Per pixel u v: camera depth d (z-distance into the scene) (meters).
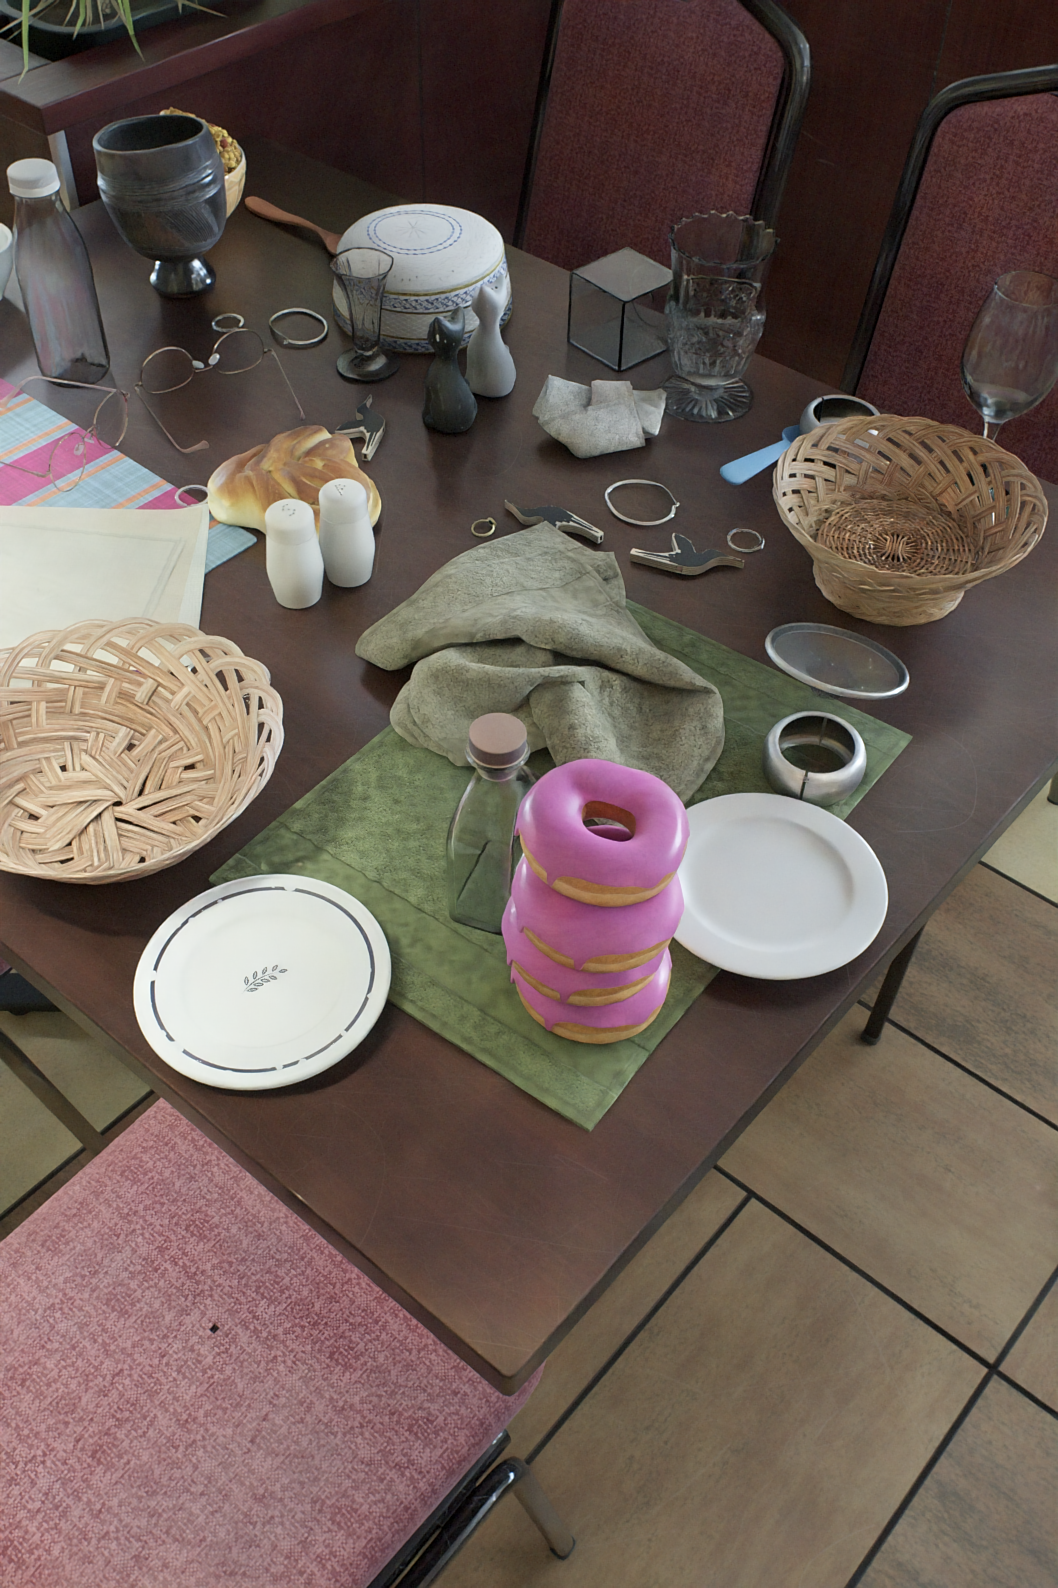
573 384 1.443
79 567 1.292
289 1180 0.915
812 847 1.083
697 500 1.382
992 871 2.076
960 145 1.685
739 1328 1.634
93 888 1.064
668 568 1.311
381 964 1.000
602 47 1.923
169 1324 1.136
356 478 1.320
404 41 2.062
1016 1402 1.586
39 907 1.052
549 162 2.039
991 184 1.680
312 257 1.669
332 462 1.326
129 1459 1.071
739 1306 1.651
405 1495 1.073
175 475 1.394
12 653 1.126
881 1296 1.661
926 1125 1.806
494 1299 0.867
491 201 2.361
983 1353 1.621
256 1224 1.191
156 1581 1.019
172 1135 1.247
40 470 1.392
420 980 1.011
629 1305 1.649
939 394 1.810
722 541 1.342
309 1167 0.921
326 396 1.486
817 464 1.311
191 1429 1.085
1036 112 1.627
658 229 1.965
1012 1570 1.477
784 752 1.162
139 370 1.511
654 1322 1.637
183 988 0.995
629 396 1.419
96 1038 1.007
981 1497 1.522
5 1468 1.068
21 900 1.056
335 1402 1.100
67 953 1.026
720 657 1.233
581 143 1.995
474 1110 0.950
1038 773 1.156
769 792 1.133
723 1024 0.997
